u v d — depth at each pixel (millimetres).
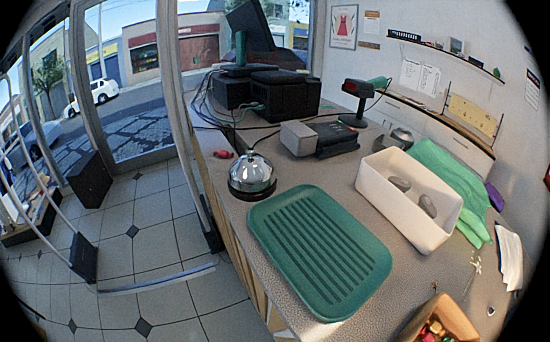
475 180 251
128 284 763
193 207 1399
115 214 1222
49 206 879
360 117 548
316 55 2150
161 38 384
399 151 301
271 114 489
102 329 402
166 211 1337
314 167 346
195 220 1293
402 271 162
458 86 818
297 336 120
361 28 1492
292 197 271
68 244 794
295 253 198
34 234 551
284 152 388
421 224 173
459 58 607
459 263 137
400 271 163
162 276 882
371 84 461
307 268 181
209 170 333
